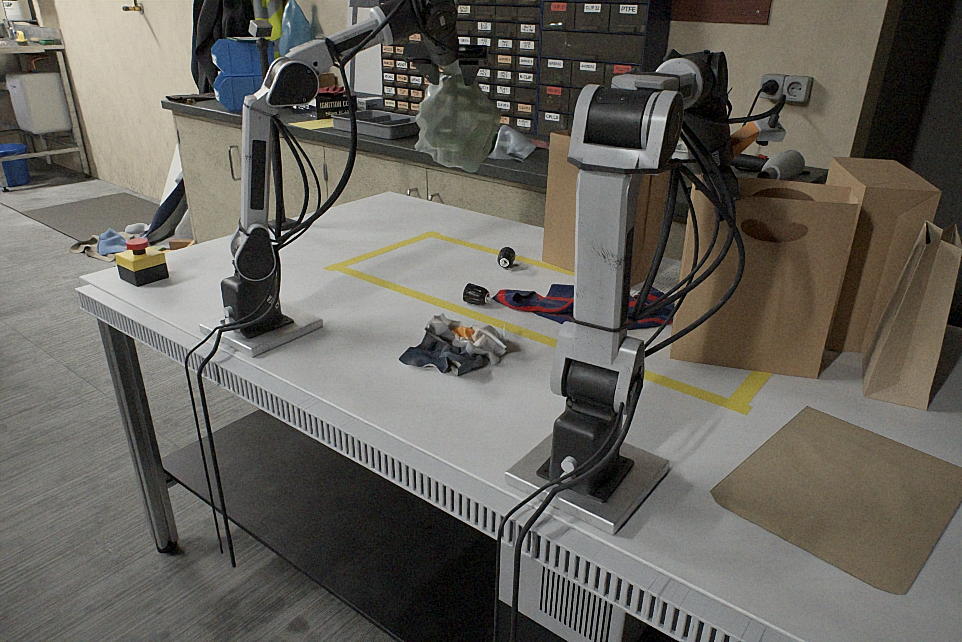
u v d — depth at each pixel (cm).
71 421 220.0
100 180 493.9
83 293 132.9
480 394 101.4
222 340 114.2
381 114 246.0
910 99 245.4
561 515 78.1
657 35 205.0
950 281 92.3
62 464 200.1
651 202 135.3
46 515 180.7
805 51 189.3
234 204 287.0
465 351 108.0
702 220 102.0
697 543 74.5
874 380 101.3
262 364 108.3
